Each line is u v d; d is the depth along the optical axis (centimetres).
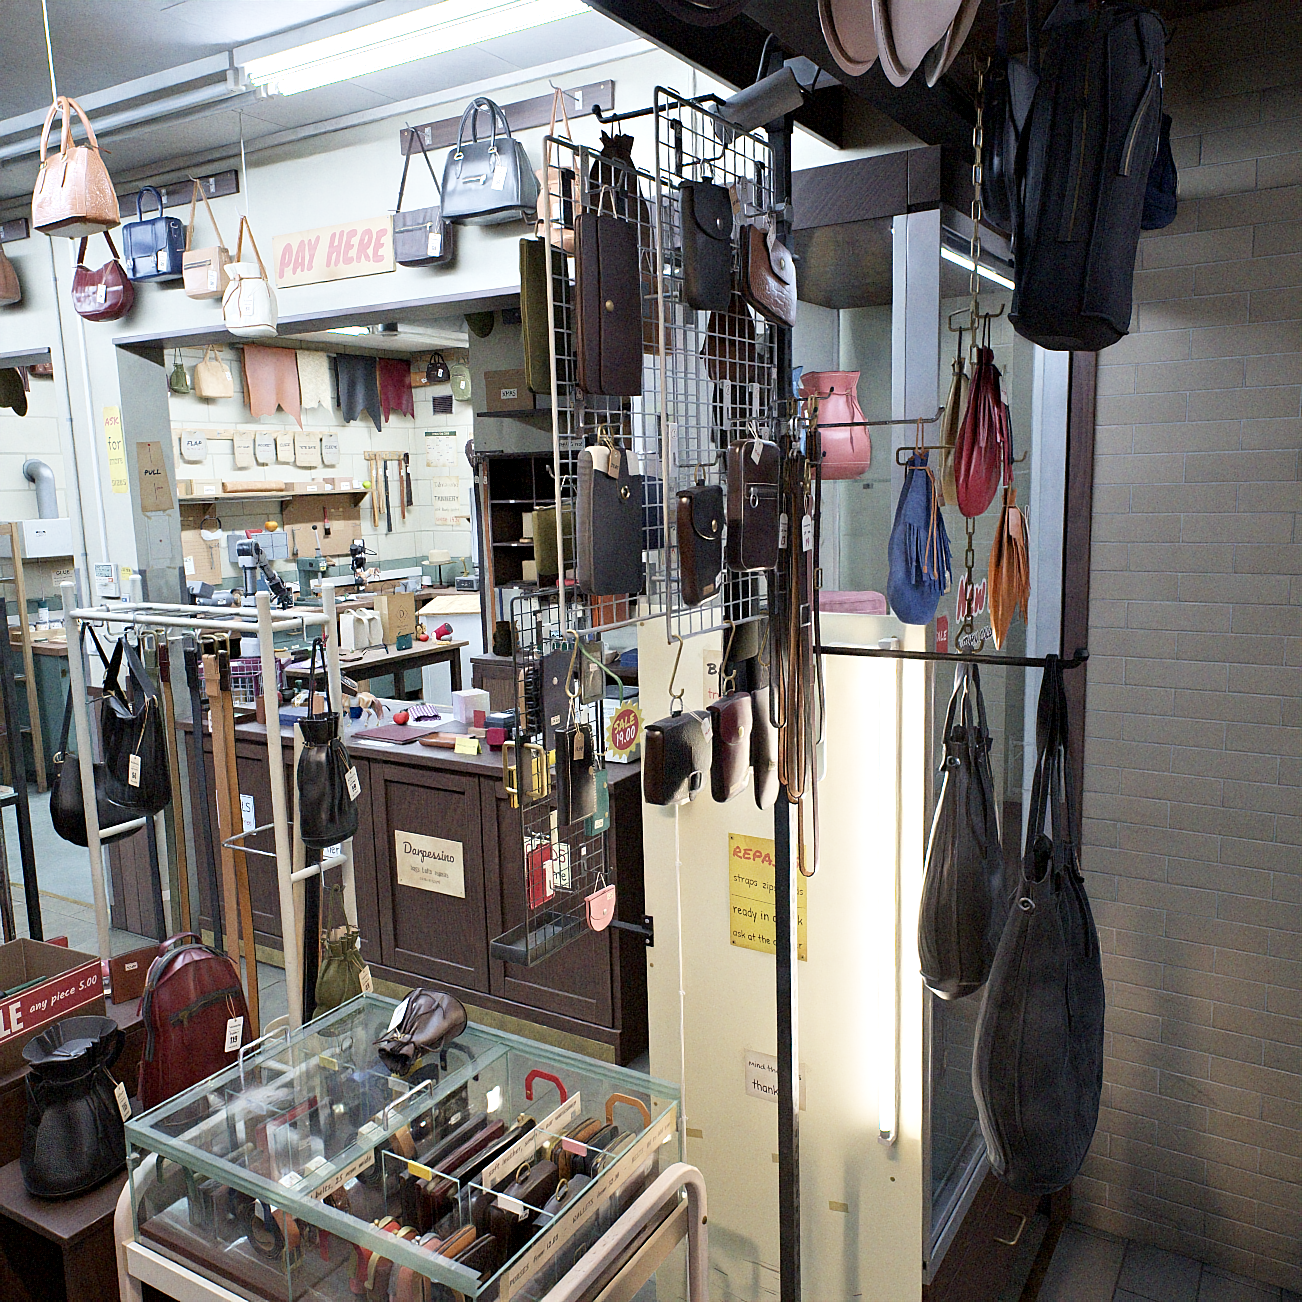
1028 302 131.1
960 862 157.6
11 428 700.4
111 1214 182.1
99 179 237.8
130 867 462.0
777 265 141.2
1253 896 244.5
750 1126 207.4
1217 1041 252.5
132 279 390.6
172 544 443.0
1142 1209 266.7
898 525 150.7
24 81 310.0
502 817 361.9
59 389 440.0
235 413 837.1
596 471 121.5
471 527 635.9
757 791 157.5
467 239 328.0
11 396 548.7
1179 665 245.2
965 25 122.7
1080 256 127.5
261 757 417.5
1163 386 239.1
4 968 219.4
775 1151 205.3
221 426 827.4
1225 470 235.4
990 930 165.2
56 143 351.7
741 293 136.1
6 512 700.7
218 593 779.9
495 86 312.8
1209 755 244.8
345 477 904.5
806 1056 199.0
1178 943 253.7
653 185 294.4
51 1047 189.1
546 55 297.9
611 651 557.7
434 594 933.6
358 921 404.7
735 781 149.7
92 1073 187.7
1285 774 237.8
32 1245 200.6
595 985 349.9
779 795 165.5
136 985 224.3
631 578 128.0
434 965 385.8
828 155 269.2
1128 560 247.7
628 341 126.7
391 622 735.3
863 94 149.1
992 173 156.3
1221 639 240.3
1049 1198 278.2
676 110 288.0
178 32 278.2
